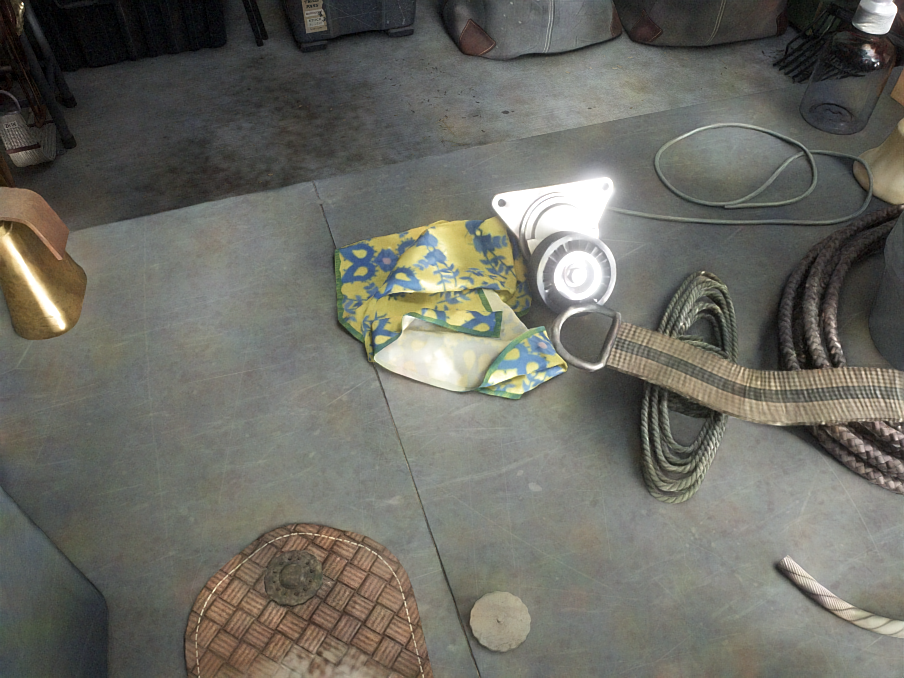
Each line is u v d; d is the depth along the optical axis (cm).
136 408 51.3
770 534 45.5
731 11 243.5
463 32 257.8
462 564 44.3
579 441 49.7
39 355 54.2
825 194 65.8
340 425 50.4
